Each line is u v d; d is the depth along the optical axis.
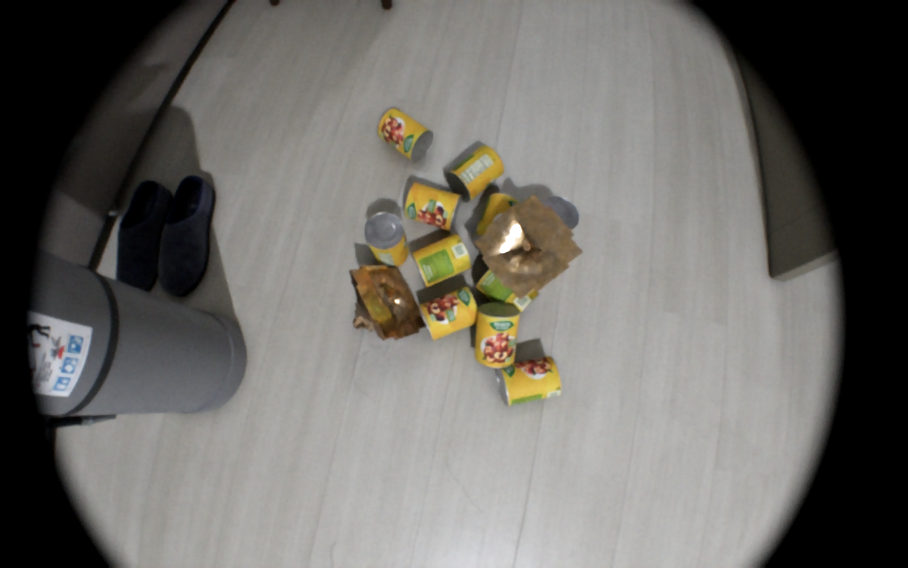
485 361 0.652
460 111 0.834
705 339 0.714
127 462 0.681
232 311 0.744
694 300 0.731
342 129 0.830
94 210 0.692
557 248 0.626
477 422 0.690
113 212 0.784
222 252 0.772
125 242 0.704
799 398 0.681
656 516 0.646
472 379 0.707
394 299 0.679
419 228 0.774
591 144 0.811
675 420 0.682
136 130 0.746
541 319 0.729
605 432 0.681
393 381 0.709
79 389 0.362
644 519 0.645
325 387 0.709
